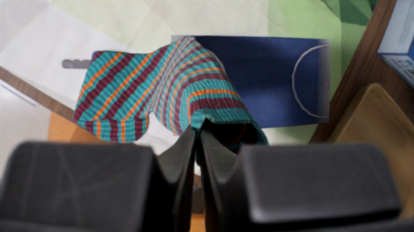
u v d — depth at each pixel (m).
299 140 0.356
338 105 0.370
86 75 0.263
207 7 0.306
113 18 0.278
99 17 0.274
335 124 0.371
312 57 0.346
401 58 0.350
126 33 0.284
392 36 0.366
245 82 0.324
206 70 0.177
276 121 0.341
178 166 0.090
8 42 0.249
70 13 0.265
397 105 0.372
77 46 0.271
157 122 0.303
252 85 0.326
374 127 0.390
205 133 0.130
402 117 0.384
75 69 0.272
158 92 0.233
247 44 0.321
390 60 0.373
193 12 0.302
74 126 1.114
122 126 0.288
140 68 0.287
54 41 0.263
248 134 0.178
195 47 0.214
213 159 0.098
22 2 0.249
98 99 0.268
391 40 0.365
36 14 0.255
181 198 0.074
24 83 0.259
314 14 0.345
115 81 0.275
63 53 0.267
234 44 0.316
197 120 0.138
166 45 0.292
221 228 0.062
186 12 0.300
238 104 0.157
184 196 0.084
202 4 0.304
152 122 0.301
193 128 0.138
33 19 0.254
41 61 0.261
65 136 1.106
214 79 0.167
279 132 0.344
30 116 1.066
